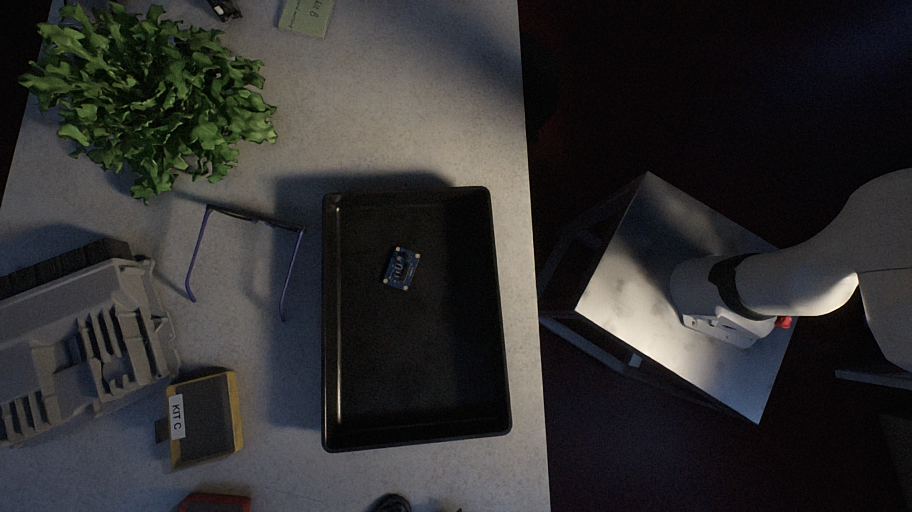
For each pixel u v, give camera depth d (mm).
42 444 413
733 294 567
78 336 429
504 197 516
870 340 1305
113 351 418
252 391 440
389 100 535
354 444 401
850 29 1599
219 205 484
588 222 1042
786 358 1268
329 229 458
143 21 396
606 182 1357
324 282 429
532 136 1324
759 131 1454
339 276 473
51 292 409
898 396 1269
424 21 567
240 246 475
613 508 1128
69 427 411
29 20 1322
